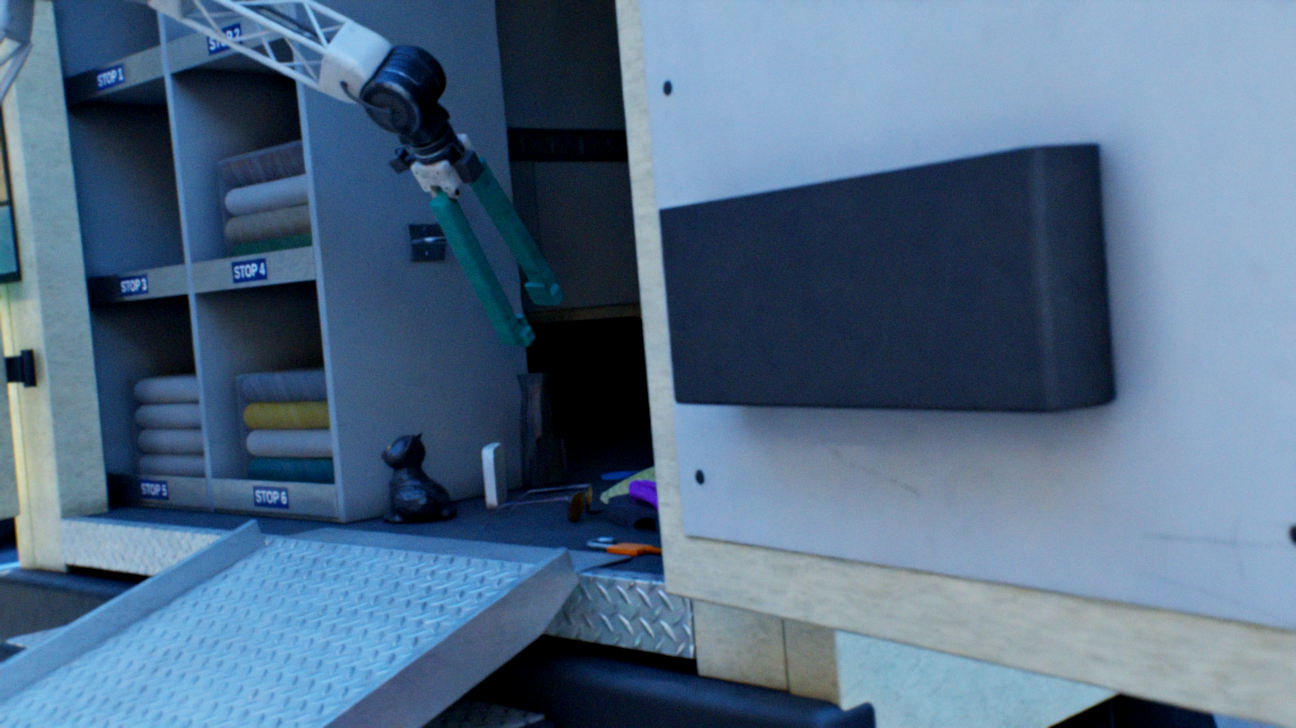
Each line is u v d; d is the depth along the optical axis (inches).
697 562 58.58
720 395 51.49
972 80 44.61
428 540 82.30
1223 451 38.93
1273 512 37.99
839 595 51.82
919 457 47.78
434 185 81.78
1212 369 38.96
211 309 105.27
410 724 61.91
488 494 93.51
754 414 54.51
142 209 119.24
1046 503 43.75
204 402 104.72
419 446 91.89
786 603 54.25
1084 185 40.54
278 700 66.61
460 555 76.38
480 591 70.90
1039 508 43.98
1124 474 41.44
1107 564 42.21
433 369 98.46
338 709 59.92
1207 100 38.43
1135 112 40.15
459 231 82.68
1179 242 39.40
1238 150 37.86
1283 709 38.54
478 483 100.76
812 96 50.41
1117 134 40.66
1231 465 38.79
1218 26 38.05
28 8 79.96
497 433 102.04
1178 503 40.15
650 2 57.54
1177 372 39.79
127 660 77.45
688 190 56.60
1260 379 37.91
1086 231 40.56
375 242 95.63
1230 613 39.25
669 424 59.30
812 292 47.06
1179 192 39.28
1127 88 40.29
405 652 67.03
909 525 48.44
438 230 98.94
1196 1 38.48
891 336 44.33
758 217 48.92
